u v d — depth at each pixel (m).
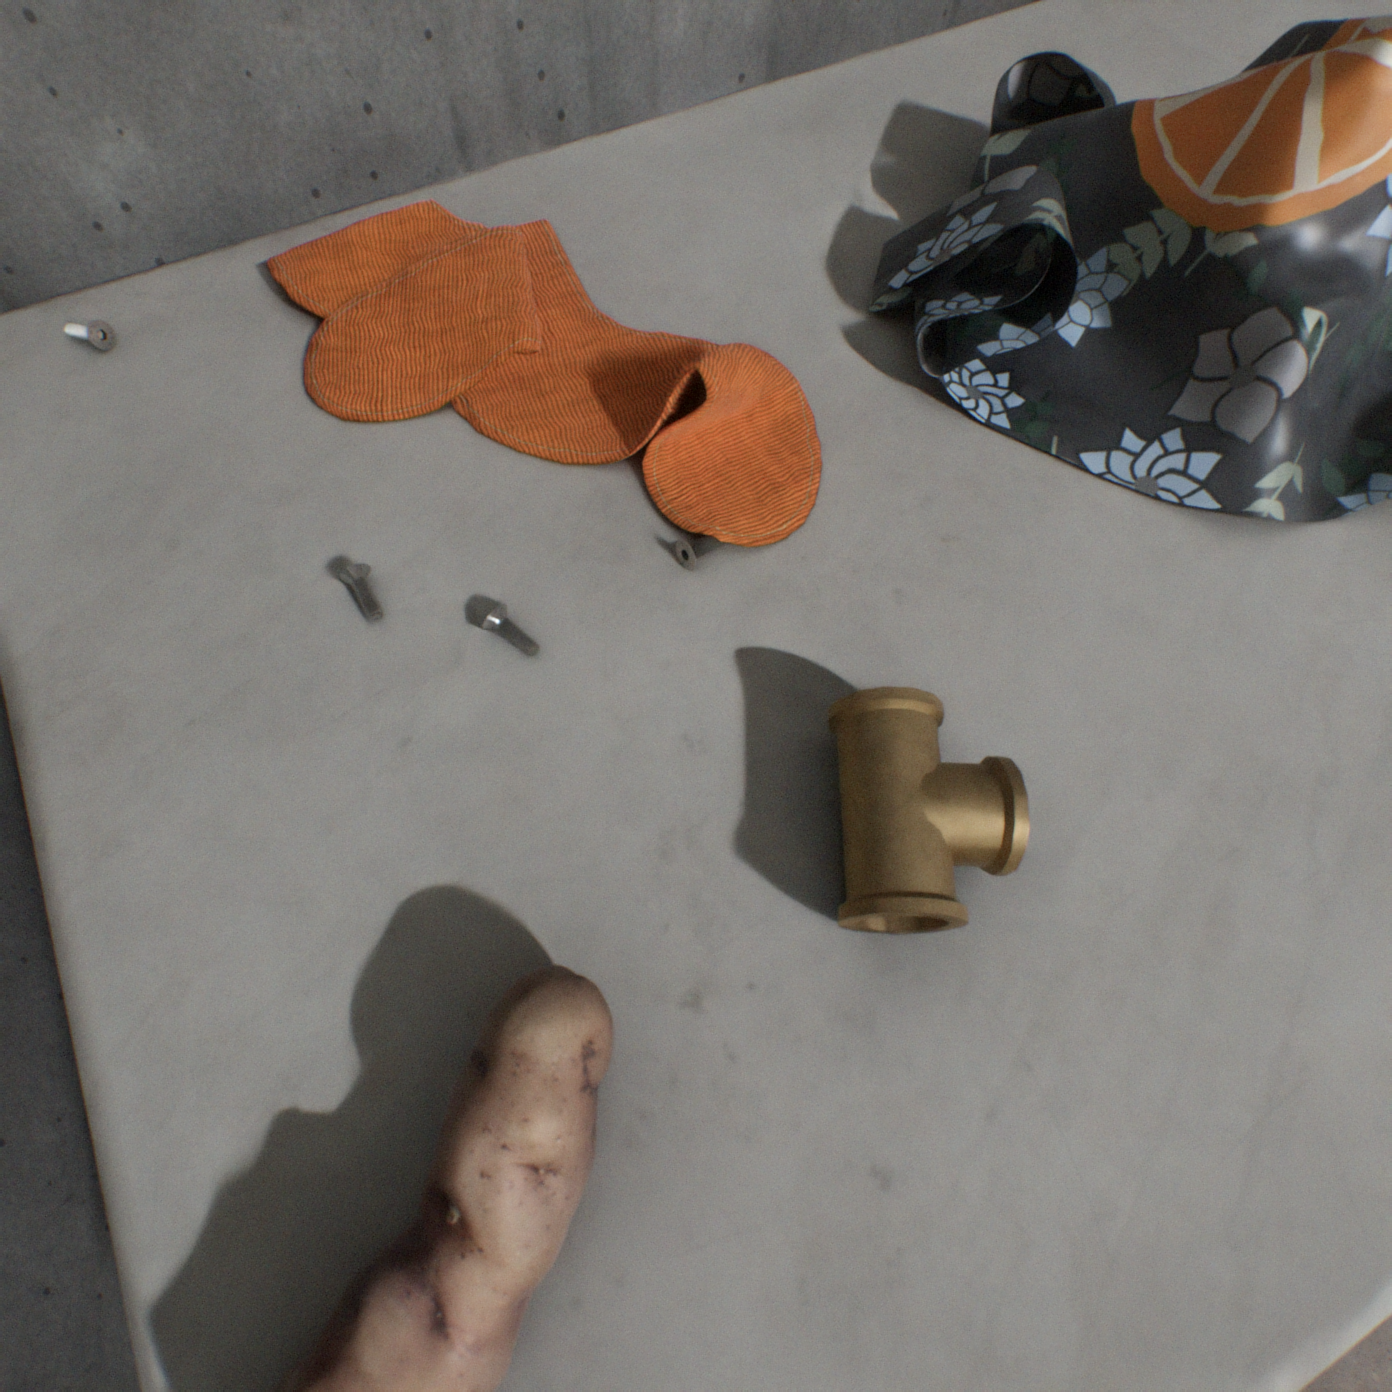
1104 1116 0.216
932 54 0.436
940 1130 0.214
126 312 0.343
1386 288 0.288
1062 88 0.368
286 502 0.301
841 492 0.306
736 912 0.238
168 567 0.288
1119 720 0.266
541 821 0.249
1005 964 0.233
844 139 0.402
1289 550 0.297
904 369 0.334
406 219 0.352
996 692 0.270
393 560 0.290
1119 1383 0.192
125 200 0.392
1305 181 0.261
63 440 0.312
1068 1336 0.196
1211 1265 0.202
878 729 0.229
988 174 0.338
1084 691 0.271
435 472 0.308
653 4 0.433
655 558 0.292
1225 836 0.250
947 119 0.410
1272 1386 0.193
